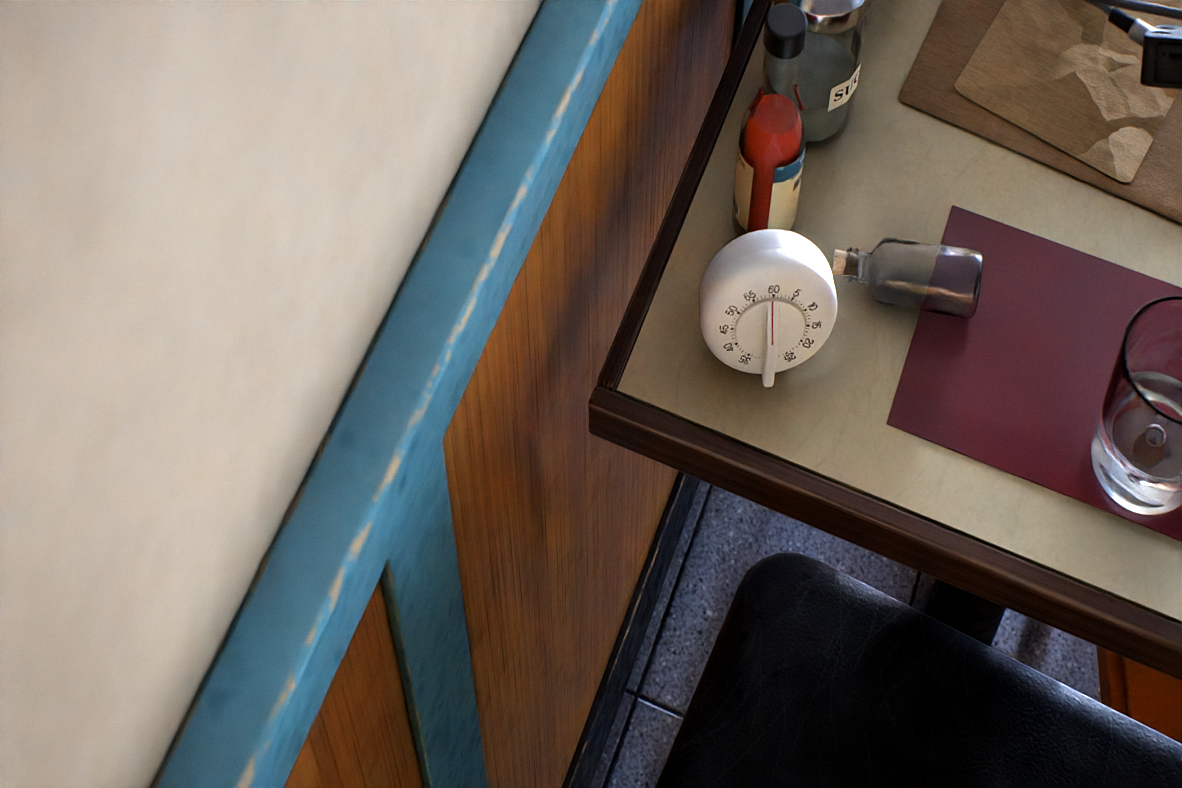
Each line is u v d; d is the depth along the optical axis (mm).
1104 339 1058
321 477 723
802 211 1116
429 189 782
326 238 677
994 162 1135
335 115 652
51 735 563
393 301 774
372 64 674
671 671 1769
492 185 806
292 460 708
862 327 1067
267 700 670
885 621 1271
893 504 1002
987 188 1124
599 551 1427
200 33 530
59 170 473
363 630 836
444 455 891
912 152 1141
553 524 1212
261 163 599
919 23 1203
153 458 580
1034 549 983
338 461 727
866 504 1001
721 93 1172
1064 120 1150
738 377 1049
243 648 682
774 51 974
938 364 1050
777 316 994
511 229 798
